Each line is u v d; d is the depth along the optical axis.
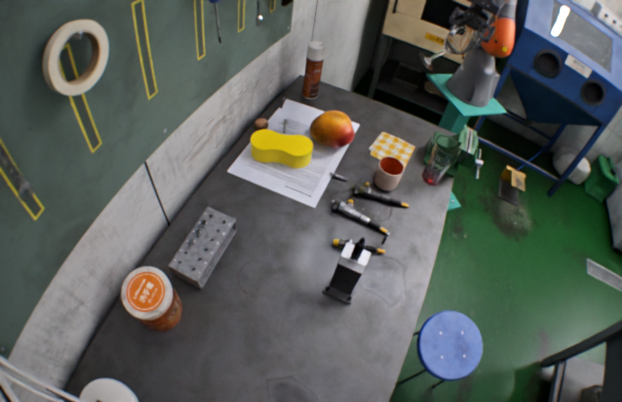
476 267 1.947
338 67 2.025
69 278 0.573
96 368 0.634
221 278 0.843
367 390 0.724
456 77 1.527
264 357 0.742
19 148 0.348
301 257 0.912
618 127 2.205
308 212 0.998
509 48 1.234
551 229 2.221
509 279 1.922
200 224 0.866
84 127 0.478
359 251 0.746
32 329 0.468
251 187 1.023
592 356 1.619
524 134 2.825
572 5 1.526
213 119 0.952
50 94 0.372
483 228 2.131
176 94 0.706
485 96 1.505
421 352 1.171
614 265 2.107
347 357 0.769
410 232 1.005
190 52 0.679
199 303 0.794
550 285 1.927
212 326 0.766
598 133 1.818
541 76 1.788
